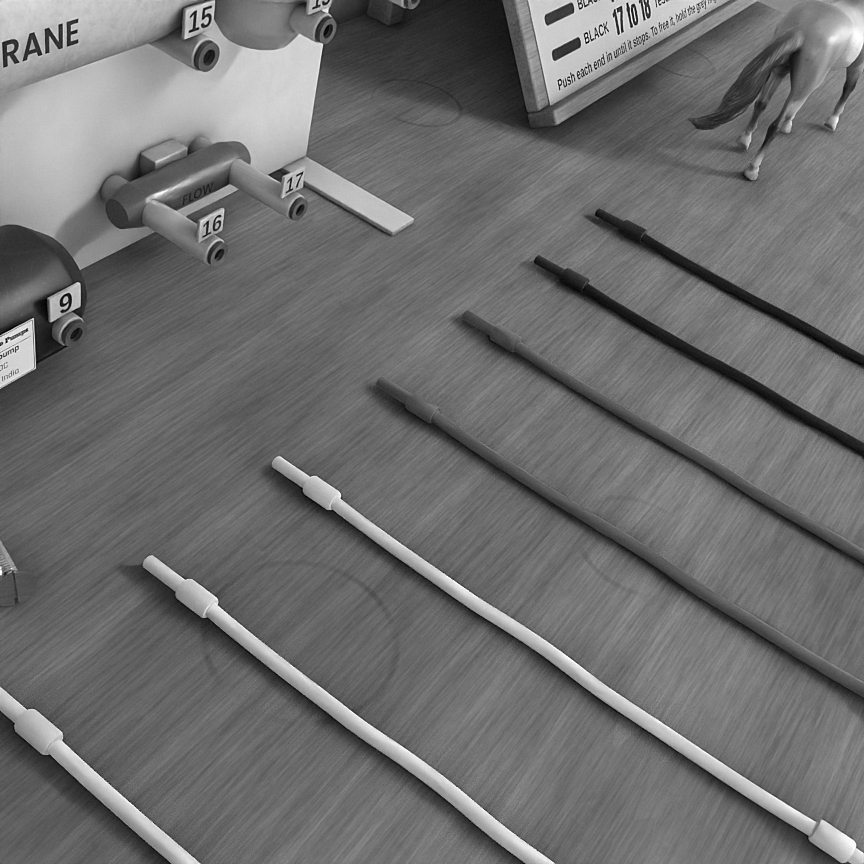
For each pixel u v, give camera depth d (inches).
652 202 31.46
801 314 28.91
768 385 26.37
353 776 16.92
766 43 42.03
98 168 22.54
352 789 16.76
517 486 22.16
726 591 21.31
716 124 31.96
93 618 17.94
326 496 20.41
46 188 21.58
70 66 17.02
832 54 31.32
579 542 21.42
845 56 32.38
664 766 18.21
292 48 25.92
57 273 19.49
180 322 23.56
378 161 29.93
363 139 30.60
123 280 24.15
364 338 24.46
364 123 31.24
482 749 17.73
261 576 19.25
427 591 19.79
